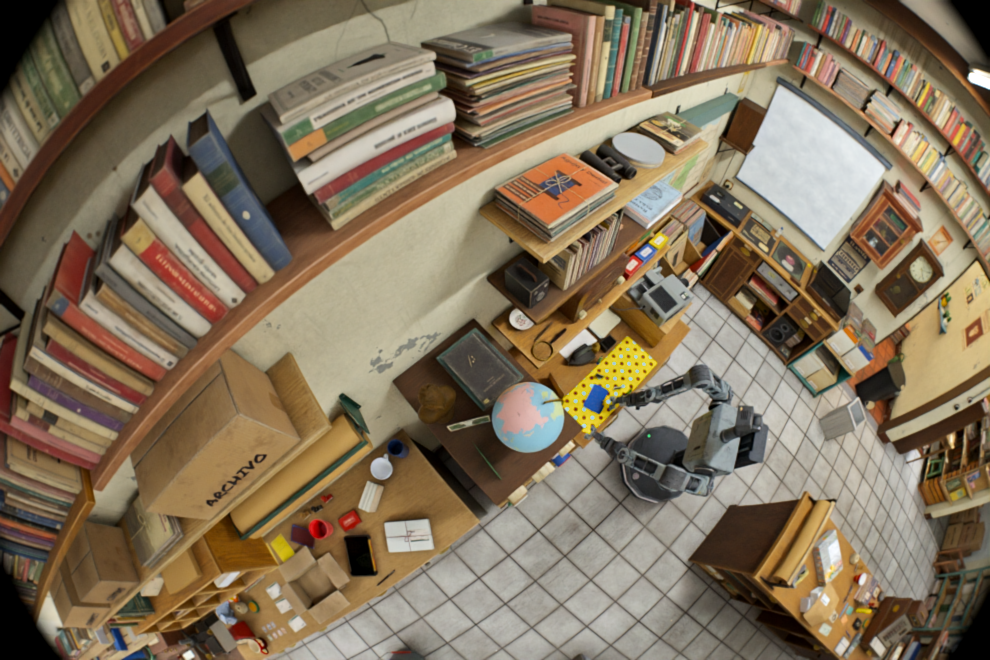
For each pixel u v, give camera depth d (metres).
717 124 1.810
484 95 0.456
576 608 1.924
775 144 1.956
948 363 1.429
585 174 0.944
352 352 1.021
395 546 1.401
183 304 0.335
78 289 0.197
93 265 0.224
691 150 1.144
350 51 0.418
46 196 0.138
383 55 0.372
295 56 0.360
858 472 2.093
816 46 1.101
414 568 1.376
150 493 0.399
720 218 2.506
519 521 2.269
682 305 1.747
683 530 2.146
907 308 1.527
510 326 1.565
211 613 1.253
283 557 1.347
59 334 0.166
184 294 0.325
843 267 2.019
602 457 2.469
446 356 1.262
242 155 0.419
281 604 1.205
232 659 1.082
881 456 2.104
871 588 0.841
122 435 0.305
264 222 0.368
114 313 0.244
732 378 2.706
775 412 2.522
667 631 1.744
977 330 1.016
